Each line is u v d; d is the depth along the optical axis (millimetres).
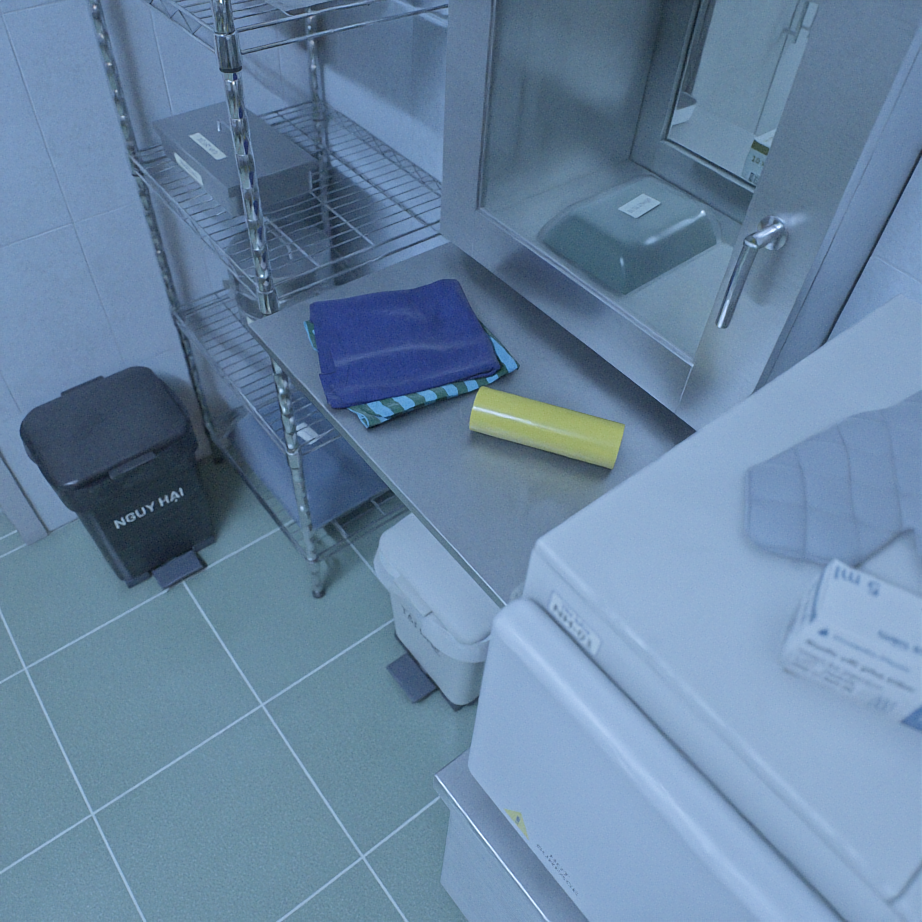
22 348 1580
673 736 491
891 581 512
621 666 504
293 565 1922
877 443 577
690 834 450
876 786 419
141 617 1801
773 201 743
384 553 1496
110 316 1671
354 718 1672
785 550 511
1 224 1394
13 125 1301
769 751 430
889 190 752
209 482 2080
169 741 1612
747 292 819
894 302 727
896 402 632
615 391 1070
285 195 1329
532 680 527
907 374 657
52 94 1310
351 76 1509
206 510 1856
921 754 432
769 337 822
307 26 1493
